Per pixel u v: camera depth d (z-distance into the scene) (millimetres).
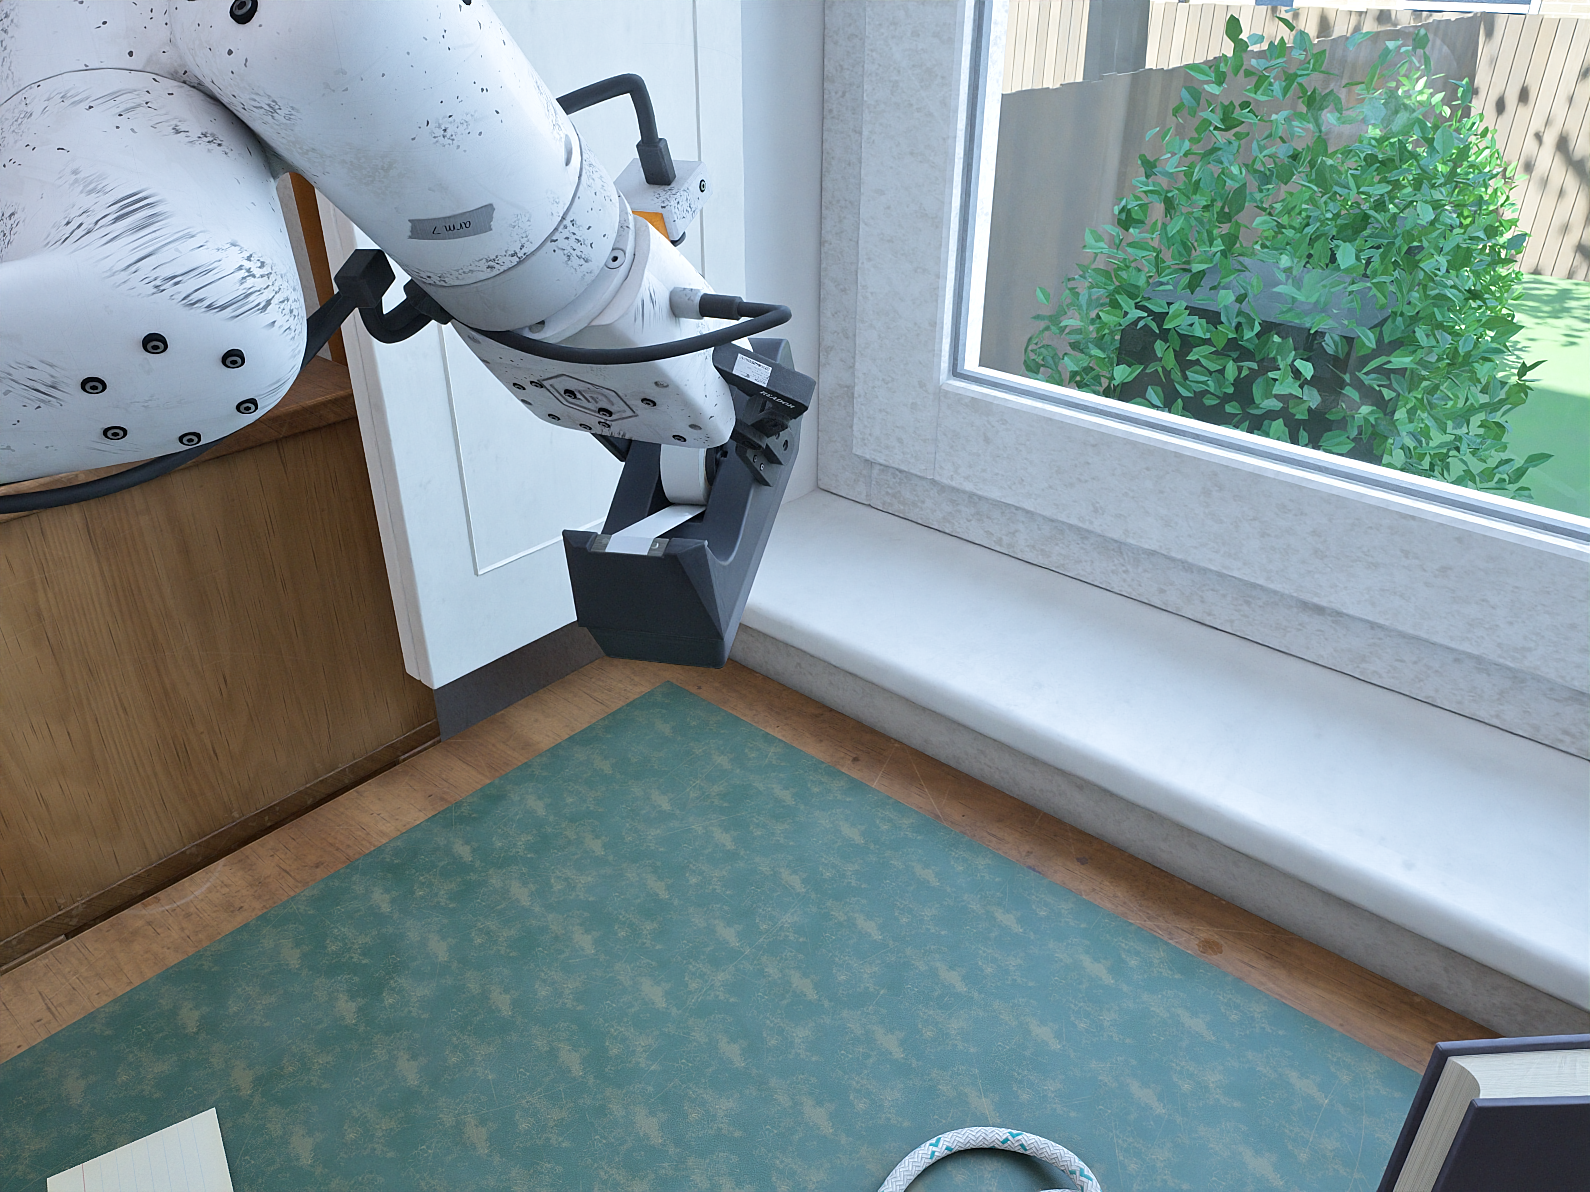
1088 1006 655
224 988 665
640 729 881
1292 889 717
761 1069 618
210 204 302
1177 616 891
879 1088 608
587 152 390
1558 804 698
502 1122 591
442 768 842
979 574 947
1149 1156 574
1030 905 722
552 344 406
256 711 821
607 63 720
